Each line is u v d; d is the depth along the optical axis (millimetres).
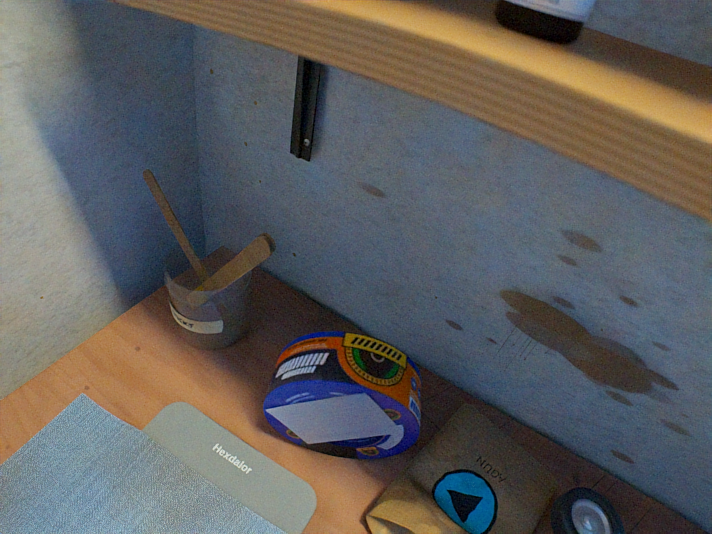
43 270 398
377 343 327
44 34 300
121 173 432
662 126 90
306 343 332
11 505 296
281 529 310
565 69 111
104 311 500
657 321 305
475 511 355
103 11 330
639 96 105
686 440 341
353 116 370
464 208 357
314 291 532
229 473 337
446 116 323
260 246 344
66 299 440
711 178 90
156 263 548
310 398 315
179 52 420
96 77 355
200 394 407
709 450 333
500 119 112
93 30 331
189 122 483
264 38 141
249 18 140
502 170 320
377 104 351
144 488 313
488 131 310
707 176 90
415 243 405
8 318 384
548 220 319
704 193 92
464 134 323
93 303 478
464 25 135
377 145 372
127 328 449
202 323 410
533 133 109
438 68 114
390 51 119
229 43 402
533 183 311
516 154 307
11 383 418
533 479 377
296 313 507
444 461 384
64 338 460
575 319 348
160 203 406
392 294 458
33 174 345
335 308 526
